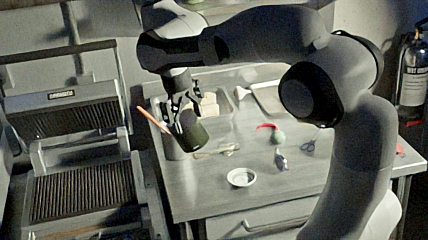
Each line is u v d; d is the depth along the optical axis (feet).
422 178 9.376
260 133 6.357
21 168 7.459
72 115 5.778
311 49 2.917
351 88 2.791
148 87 7.095
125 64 7.012
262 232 5.698
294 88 2.736
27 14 6.395
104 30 6.712
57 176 6.349
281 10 2.962
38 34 6.549
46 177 6.343
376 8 7.448
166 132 5.920
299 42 2.877
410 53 7.423
